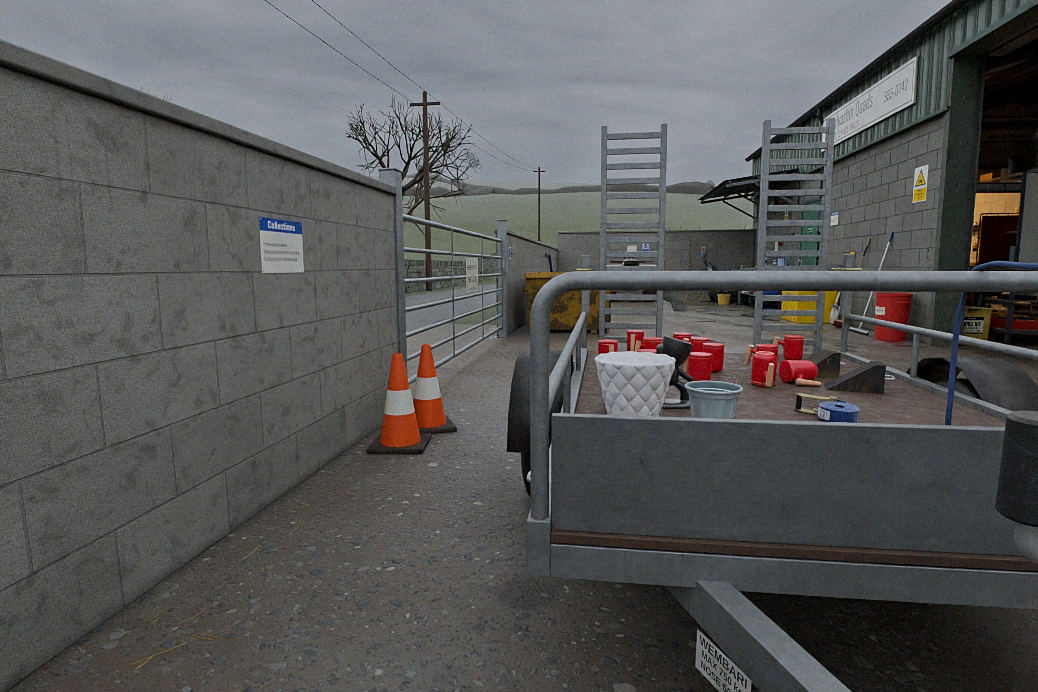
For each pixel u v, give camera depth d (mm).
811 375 2093
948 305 6247
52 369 1285
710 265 14461
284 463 2260
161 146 1598
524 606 1509
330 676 1245
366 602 1528
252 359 2043
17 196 1197
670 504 909
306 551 1805
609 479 919
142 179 1534
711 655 762
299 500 2205
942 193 6132
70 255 1325
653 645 1346
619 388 1339
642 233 14621
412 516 2063
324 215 2554
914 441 838
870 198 7964
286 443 2273
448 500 2205
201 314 1777
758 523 891
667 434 895
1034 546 284
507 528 1965
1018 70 10392
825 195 2735
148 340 1567
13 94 1180
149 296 1567
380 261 3204
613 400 1369
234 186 1925
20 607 1211
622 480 916
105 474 1431
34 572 1243
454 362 5411
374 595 1561
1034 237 6217
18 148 1195
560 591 1578
